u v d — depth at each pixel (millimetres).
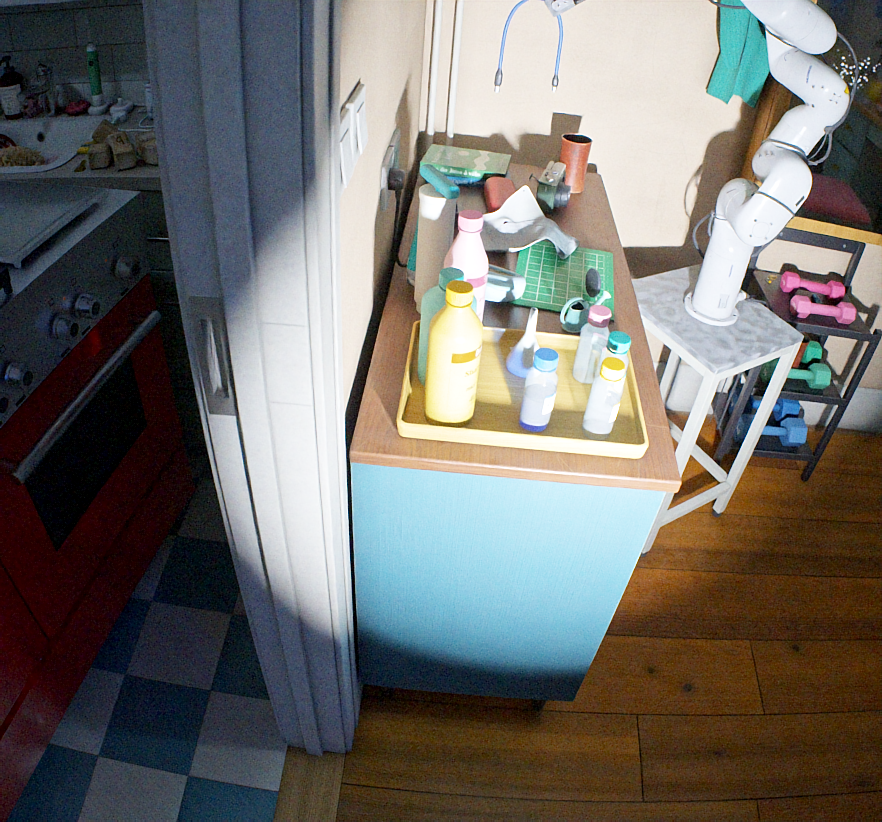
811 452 1995
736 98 1597
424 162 1535
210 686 1448
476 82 1636
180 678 1453
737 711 1475
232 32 485
